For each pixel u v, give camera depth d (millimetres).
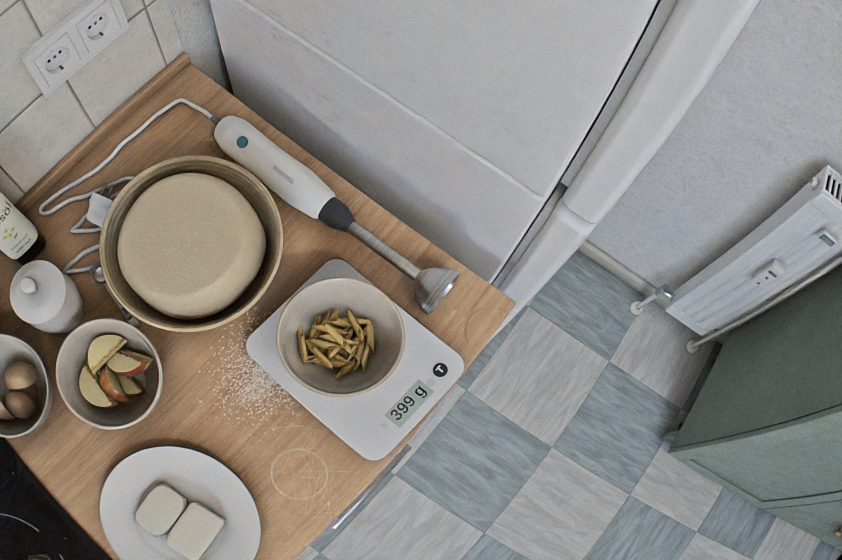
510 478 1329
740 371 1172
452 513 1281
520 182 634
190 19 905
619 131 473
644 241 1473
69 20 684
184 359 681
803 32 786
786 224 946
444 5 522
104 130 847
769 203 1064
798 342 966
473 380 1495
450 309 722
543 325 1576
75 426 618
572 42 446
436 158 715
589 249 1656
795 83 856
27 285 621
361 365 652
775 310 1196
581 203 575
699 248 1325
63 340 683
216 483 583
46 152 781
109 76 814
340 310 689
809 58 804
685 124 1126
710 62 363
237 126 810
